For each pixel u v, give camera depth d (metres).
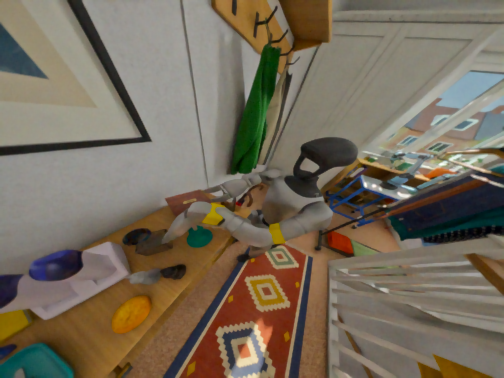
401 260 0.693
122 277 0.334
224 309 0.799
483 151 0.520
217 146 0.659
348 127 1.168
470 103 1.120
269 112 0.752
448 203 0.642
